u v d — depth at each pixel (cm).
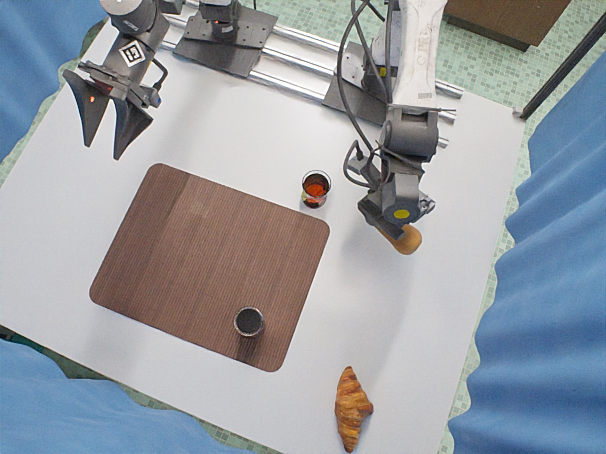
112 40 115.4
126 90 58.4
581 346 60.0
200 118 109.0
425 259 100.3
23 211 100.4
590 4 241.0
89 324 93.4
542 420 63.1
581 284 63.3
